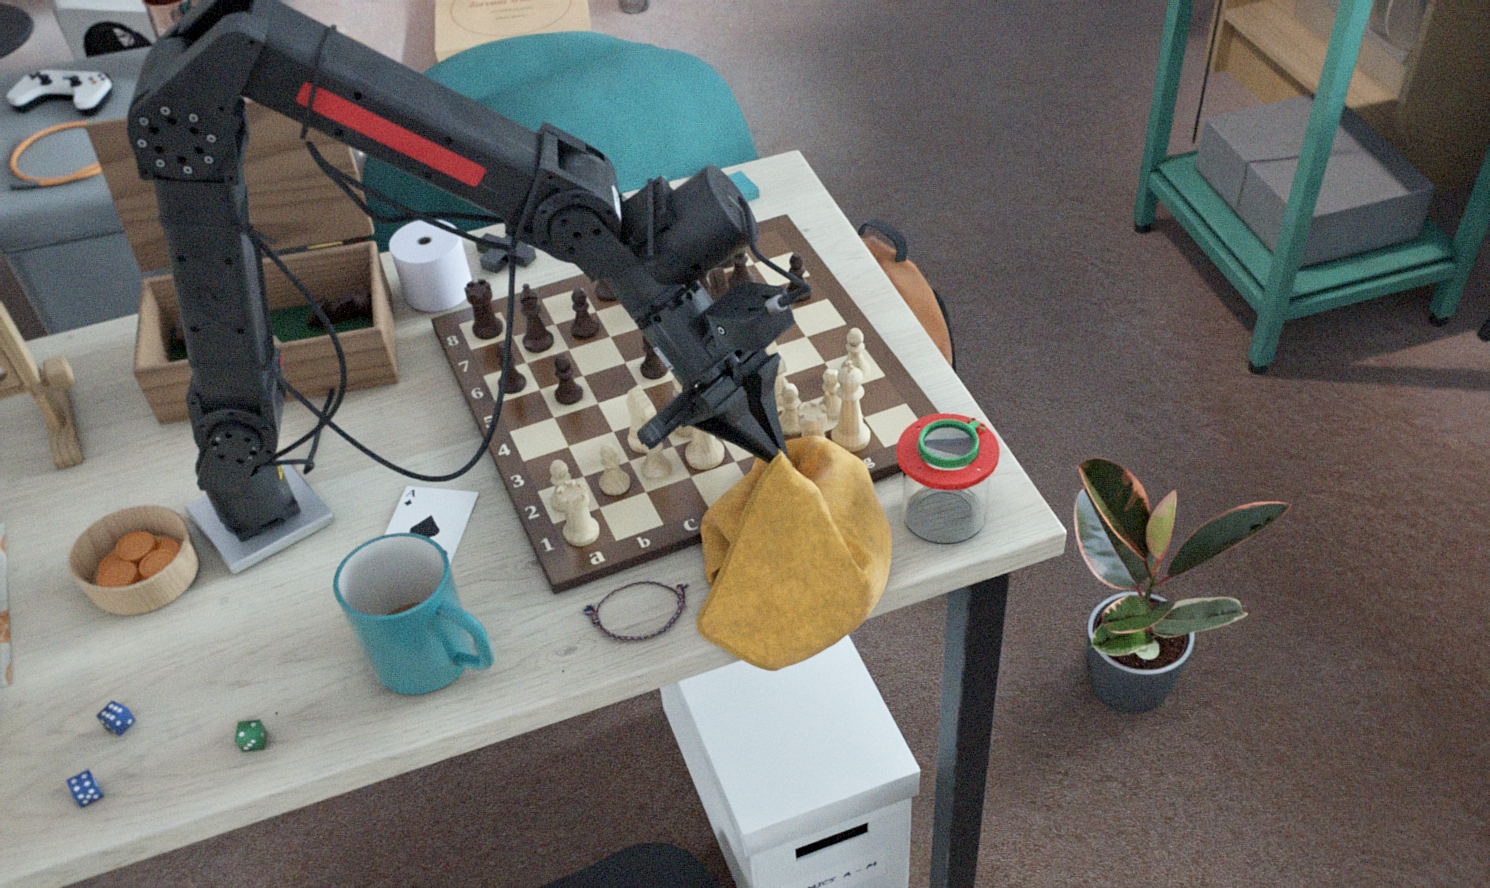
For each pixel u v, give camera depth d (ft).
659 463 3.899
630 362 4.237
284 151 4.201
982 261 8.551
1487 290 8.272
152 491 3.994
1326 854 5.936
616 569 3.746
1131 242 8.641
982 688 4.408
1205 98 9.646
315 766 3.389
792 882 5.435
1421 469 7.356
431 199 7.271
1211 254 7.927
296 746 3.427
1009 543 3.796
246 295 3.286
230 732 3.458
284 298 4.440
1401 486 7.282
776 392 4.066
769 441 3.599
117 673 3.582
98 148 4.082
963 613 4.118
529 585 3.739
